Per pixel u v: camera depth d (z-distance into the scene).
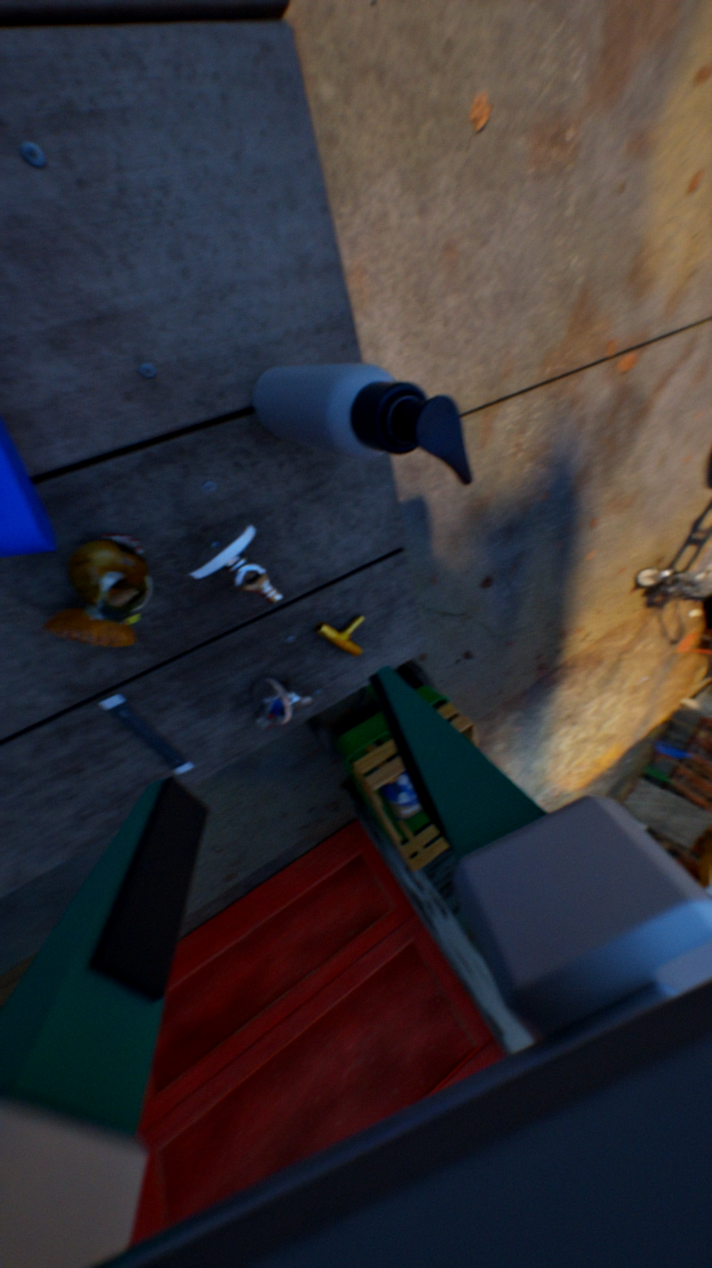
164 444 0.235
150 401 0.220
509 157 0.962
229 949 1.844
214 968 1.800
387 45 0.762
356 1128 1.370
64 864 1.347
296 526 0.301
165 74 0.169
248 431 0.252
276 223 0.210
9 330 0.182
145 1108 1.500
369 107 0.793
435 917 1.659
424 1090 1.405
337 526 0.319
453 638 1.824
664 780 5.519
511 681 2.323
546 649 2.344
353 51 0.744
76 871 1.389
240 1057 1.554
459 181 0.934
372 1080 1.447
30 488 0.204
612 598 2.449
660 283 1.395
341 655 0.393
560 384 1.395
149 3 0.159
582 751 3.745
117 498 0.235
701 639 3.895
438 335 1.091
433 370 1.134
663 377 1.655
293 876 2.018
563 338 1.304
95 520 0.235
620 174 1.124
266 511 0.284
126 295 0.195
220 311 0.216
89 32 0.155
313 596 0.342
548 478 1.607
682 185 1.243
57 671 0.266
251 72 0.180
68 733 0.292
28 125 0.158
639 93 1.040
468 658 1.964
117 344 0.202
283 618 0.337
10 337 0.183
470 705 2.218
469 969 1.514
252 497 0.274
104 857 0.062
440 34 0.792
